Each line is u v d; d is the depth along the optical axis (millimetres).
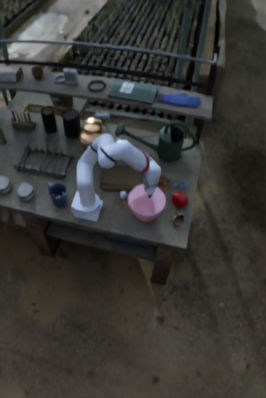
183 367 2028
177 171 1933
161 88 1746
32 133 2103
